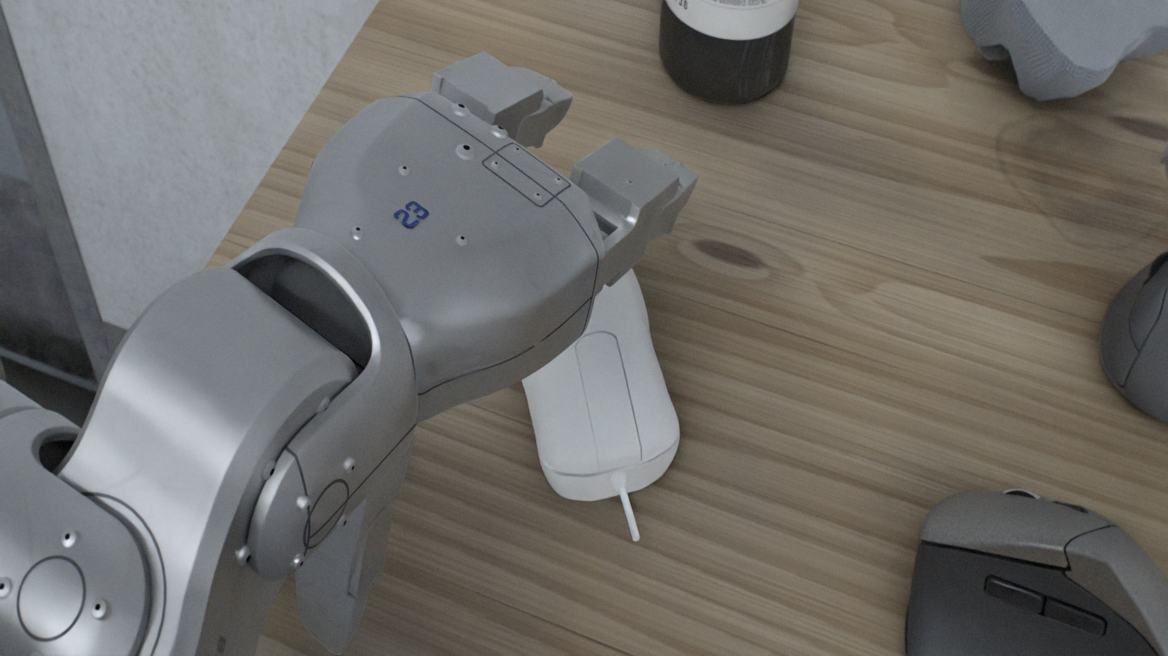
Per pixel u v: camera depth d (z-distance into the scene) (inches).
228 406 10.00
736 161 23.07
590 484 18.09
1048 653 15.81
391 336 11.32
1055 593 15.31
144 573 9.76
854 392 19.77
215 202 46.84
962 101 24.27
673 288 21.08
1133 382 19.09
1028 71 22.62
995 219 22.26
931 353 20.30
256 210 22.04
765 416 19.44
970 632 16.28
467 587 17.49
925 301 21.00
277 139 43.37
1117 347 19.18
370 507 13.54
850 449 19.09
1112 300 21.10
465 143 13.65
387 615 17.20
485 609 17.29
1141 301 18.71
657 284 21.13
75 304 54.72
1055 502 16.38
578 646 16.97
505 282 12.39
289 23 39.78
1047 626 15.65
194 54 42.32
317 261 11.26
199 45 41.96
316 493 10.51
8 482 9.96
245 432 9.91
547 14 25.74
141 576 9.73
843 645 17.05
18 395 11.04
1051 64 21.90
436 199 12.80
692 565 17.78
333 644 15.08
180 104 44.17
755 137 23.50
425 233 12.36
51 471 11.33
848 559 17.89
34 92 46.90
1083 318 20.84
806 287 21.15
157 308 10.40
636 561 17.80
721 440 19.14
